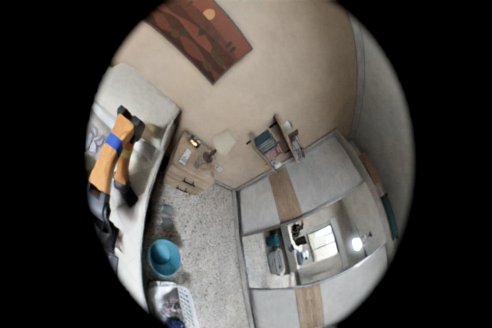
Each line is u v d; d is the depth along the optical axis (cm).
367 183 70.9
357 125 110.9
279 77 70.8
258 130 108.9
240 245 139.9
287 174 150.5
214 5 23.1
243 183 188.3
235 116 92.4
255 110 91.3
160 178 90.9
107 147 8.3
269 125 106.2
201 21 29.9
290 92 81.4
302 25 37.1
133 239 21.9
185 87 62.6
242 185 193.4
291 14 31.5
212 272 88.3
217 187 170.2
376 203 55.3
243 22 37.4
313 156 135.0
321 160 125.2
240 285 103.8
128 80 20.8
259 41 49.0
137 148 36.5
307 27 37.6
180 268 63.5
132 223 25.1
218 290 77.5
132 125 15.2
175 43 34.8
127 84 20.7
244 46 49.3
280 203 138.8
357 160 87.6
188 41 37.5
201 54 47.3
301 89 79.5
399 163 35.6
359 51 35.4
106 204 6.7
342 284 43.8
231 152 126.0
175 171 74.1
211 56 50.2
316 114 101.8
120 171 19.0
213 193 156.5
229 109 86.2
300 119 105.2
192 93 68.0
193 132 94.8
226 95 76.4
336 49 45.7
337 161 109.7
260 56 57.5
